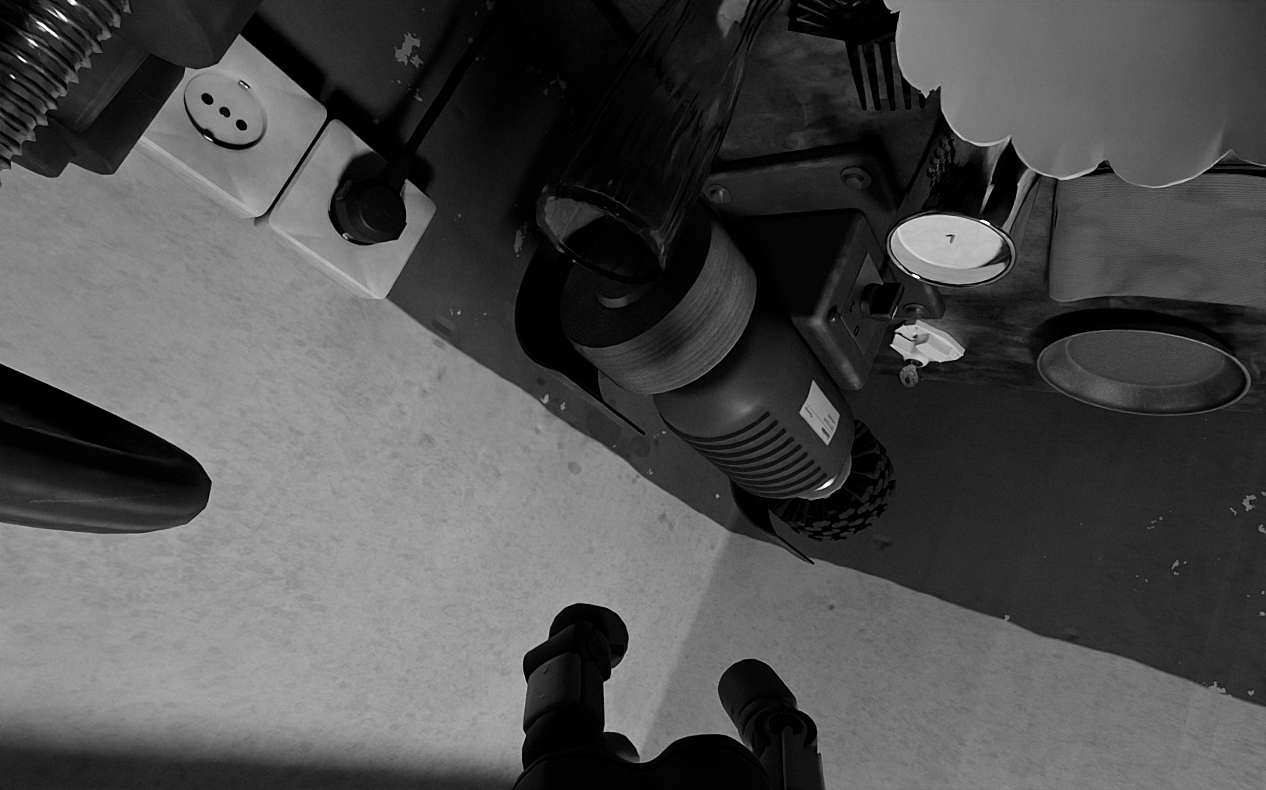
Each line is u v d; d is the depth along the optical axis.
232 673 0.447
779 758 0.221
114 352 0.371
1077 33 0.296
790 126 0.494
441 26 0.473
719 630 0.800
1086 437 0.656
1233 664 0.523
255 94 0.371
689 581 0.819
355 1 0.429
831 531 0.649
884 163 0.478
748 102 0.489
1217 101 0.266
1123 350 0.565
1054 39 0.296
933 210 0.387
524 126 0.537
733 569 0.825
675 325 0.391
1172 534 0.582
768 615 0.772
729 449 0.505
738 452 0.516
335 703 0.505
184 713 0.430
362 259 0.428
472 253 0.523
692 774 0.172
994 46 0.292
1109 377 0.610
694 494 0.795
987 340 0.644
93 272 0.358
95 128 0.263
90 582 0.381
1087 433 0.658
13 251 0.334
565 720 0.190
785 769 0.216
